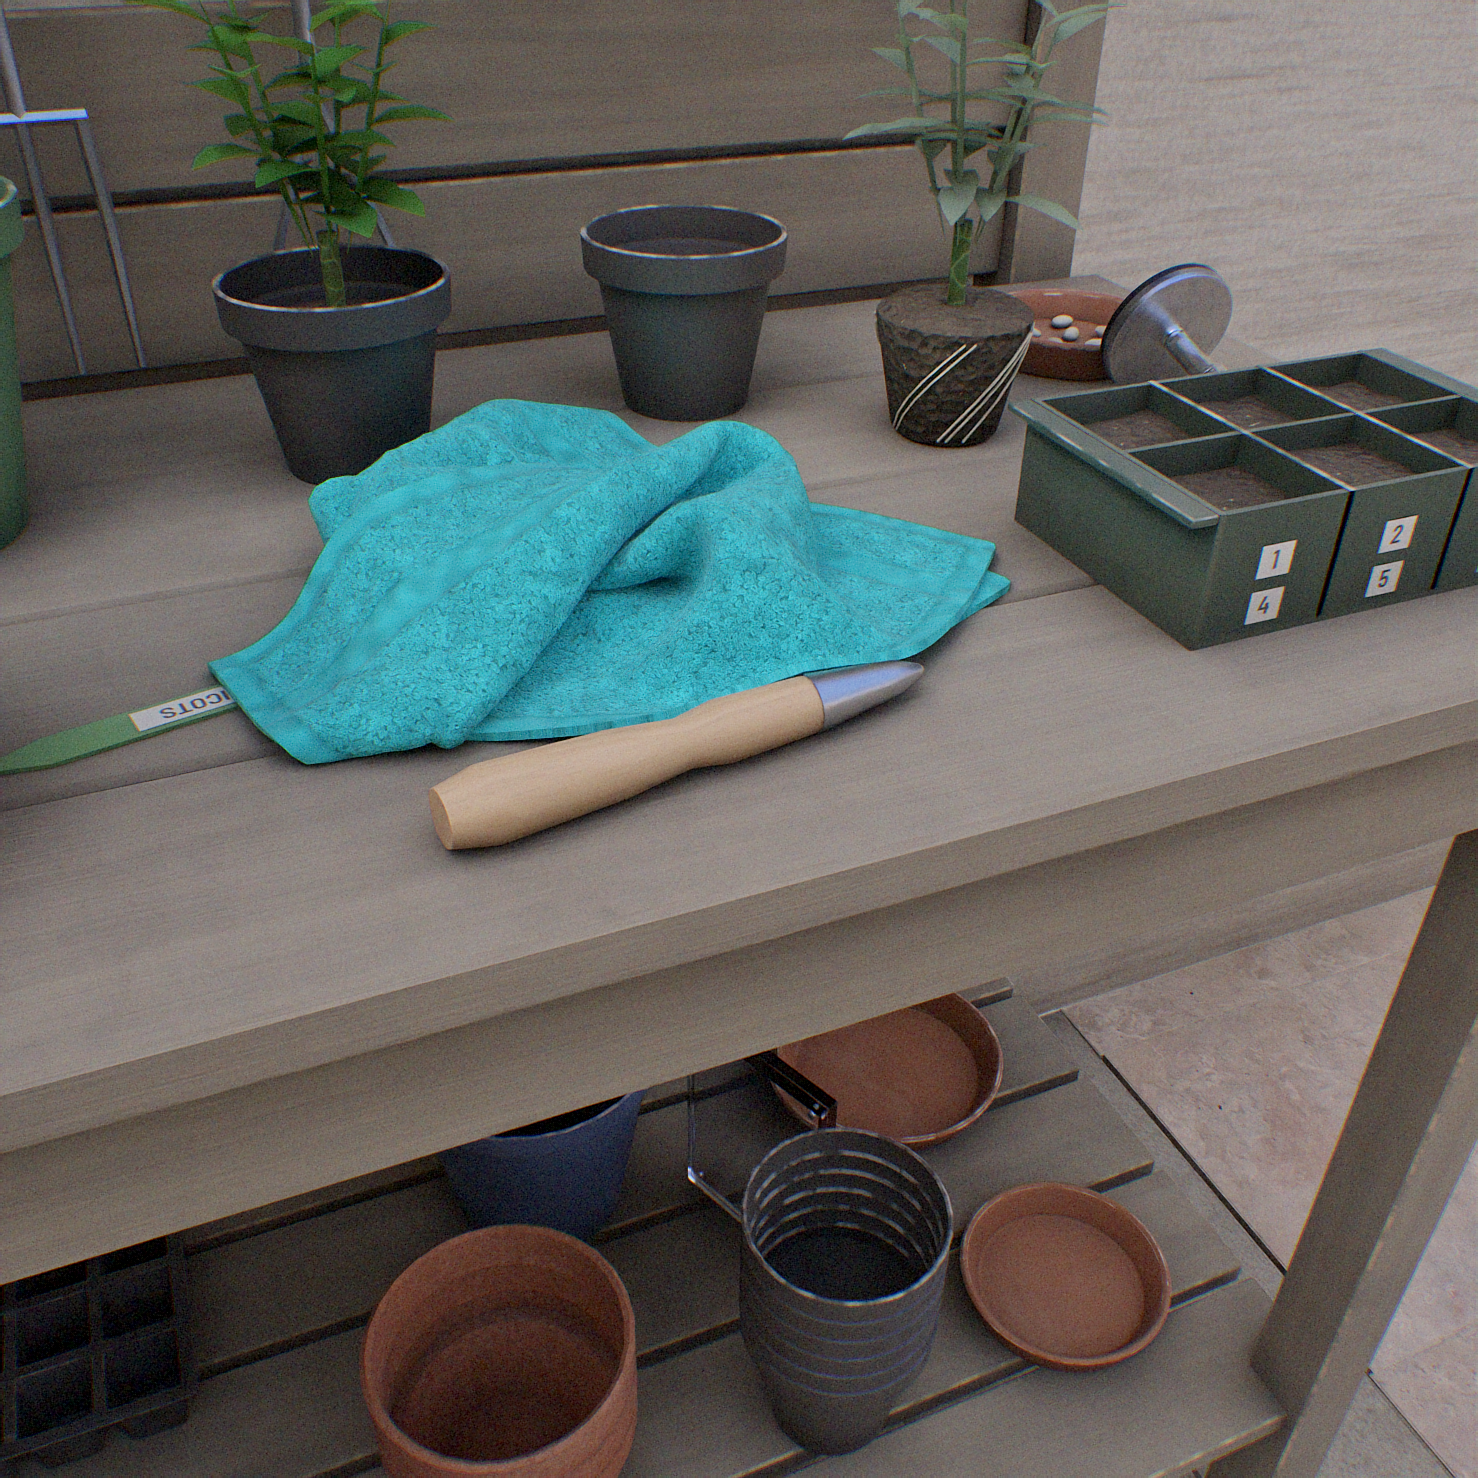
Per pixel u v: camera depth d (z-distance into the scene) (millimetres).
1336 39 1048
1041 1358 936
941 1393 942
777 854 435
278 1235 1034
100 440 702
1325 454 593
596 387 773
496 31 758
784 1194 890
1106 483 569
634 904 414
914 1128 1118
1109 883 526
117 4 737
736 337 709
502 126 786
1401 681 526
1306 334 1192
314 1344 962
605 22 778
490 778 424
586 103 797
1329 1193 844
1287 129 1074
